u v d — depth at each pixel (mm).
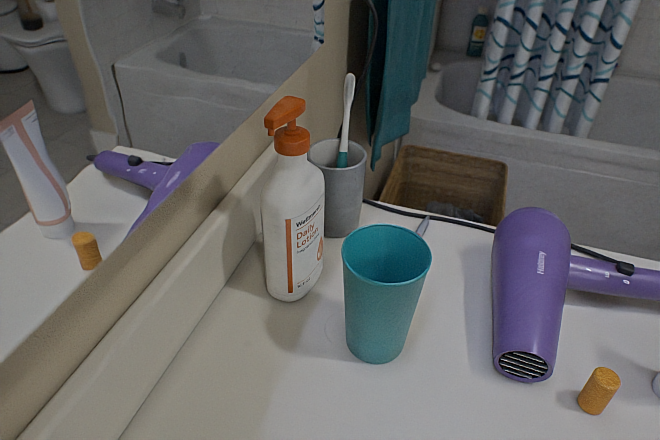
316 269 554
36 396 344
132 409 429
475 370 488
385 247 478
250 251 612
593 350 511
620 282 526
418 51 1209
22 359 325
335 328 522
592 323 540
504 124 1779
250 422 437
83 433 370
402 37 972
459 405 457
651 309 559
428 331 523
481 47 2265
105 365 379
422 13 1159
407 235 460
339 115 967
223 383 467
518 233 536
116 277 401
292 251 498
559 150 1706
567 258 525
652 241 1805
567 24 1572
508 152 1777
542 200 1844
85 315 375
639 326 539
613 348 514
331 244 627
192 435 426
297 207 468
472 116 1913
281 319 529
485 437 434
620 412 457
